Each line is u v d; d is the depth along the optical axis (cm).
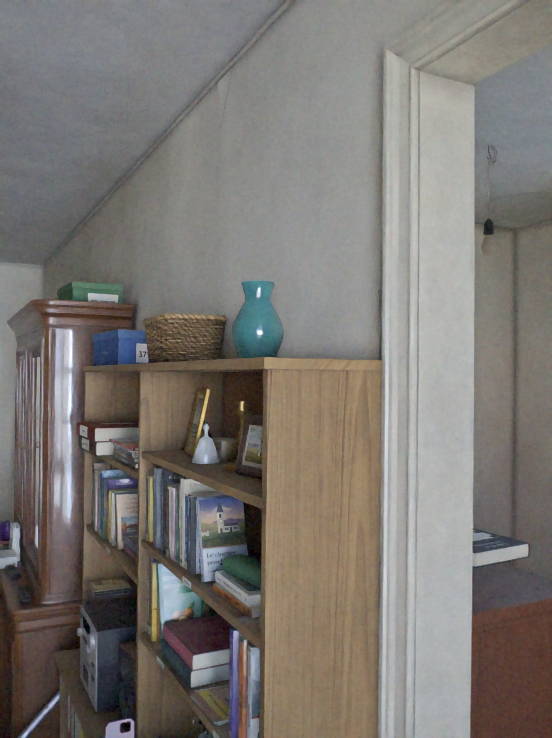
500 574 158.0
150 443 186.3
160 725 186.8
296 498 115.0
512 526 413.2
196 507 150.7
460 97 123.2
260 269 178.6
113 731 173.9
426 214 119.3
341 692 118.8
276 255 170.1
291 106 163.9
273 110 172.9
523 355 409.0
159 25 177.5
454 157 122.4
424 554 118.5
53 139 264.8
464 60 114.6
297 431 115.2
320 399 117.3
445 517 120.7
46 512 279.0
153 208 272.1
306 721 115.5
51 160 291.0
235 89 196.2
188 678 152.4
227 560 139.2
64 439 282.5
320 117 151.0
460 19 107.5
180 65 200.6
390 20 127.4
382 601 121.6
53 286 522.3
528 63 196.4
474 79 121.9
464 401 122.9
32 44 188.0
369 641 121.5
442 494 120.4
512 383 414.0
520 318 411.6
